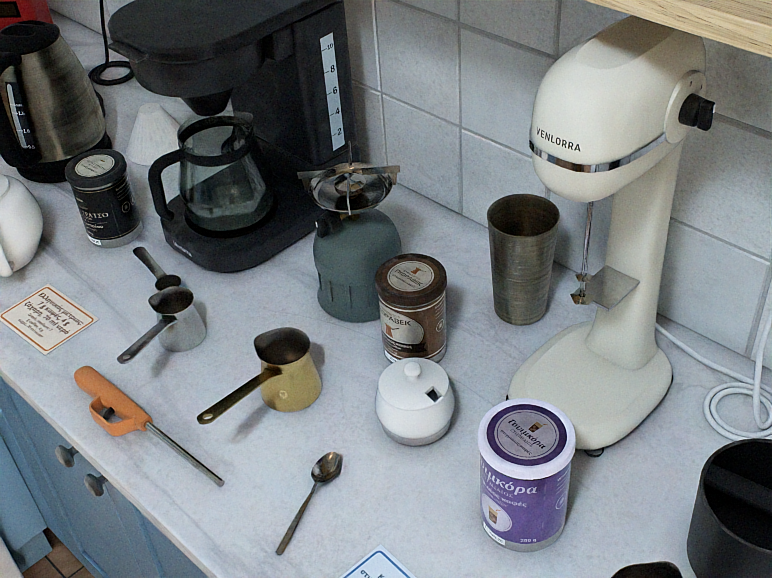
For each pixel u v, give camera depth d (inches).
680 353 45.52
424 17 48.42
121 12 46.85
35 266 53.82
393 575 37.46
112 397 44.57
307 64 48.30
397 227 54.37
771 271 41.39
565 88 31.24
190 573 49.95
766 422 41.71
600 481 40.24
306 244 53.73
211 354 47.54
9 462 70.80
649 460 40.90
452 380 45.16
